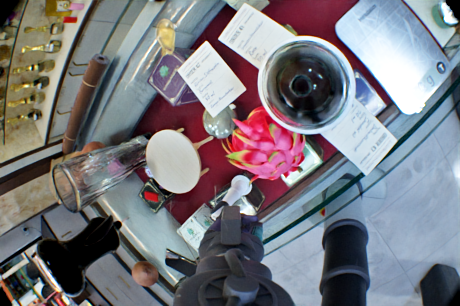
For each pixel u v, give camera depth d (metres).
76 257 0.365
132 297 2.023
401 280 1.182
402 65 0.239
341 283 0.431
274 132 0.262
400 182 1.050
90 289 1.859
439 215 0.978
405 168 1.019
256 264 0.139
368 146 0.308
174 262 0.535
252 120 0.287
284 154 0.281
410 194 1.039
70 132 0.505
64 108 1.252
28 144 1.149
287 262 1.476
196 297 0.094
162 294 2.231
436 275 0.951
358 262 0.470
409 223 1.078
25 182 1.278
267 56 0.178
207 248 0.184
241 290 0.089
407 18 0.211
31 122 1.245
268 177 0.318
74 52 0.976
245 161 0.278
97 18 0.917
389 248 1.169
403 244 1.123
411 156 0.988
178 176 0.357
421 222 1.042
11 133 1.065
